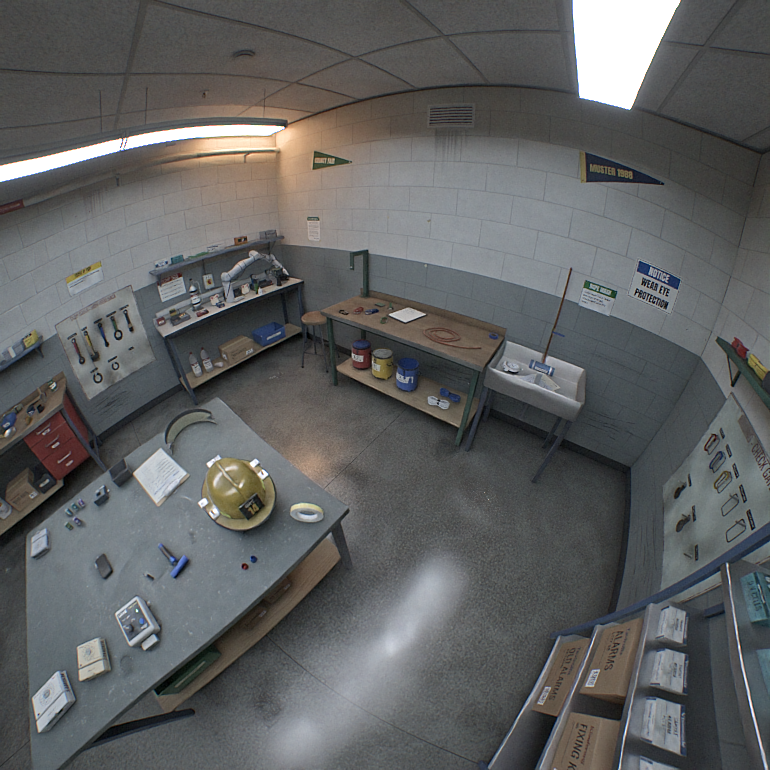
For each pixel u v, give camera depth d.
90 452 1.522
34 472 1.049
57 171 0.741
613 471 2.034
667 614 0.402
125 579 0.555
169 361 2.583
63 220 1.007
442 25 0.593
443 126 1.597
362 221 2.471
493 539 1.650
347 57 0.957
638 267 1.335
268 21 0.470
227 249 2.521
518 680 0.816
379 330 2.204
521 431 2.510
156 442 1.164
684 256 1.063
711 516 0.624
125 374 2.122
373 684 0.876
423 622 1.209
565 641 0.889
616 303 1.551
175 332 2.160
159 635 0.439
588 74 0.411
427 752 0.493
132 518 0.787
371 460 2.223
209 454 1.157
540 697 0.617
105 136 0.564
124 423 2.224
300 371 3.226
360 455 2.261
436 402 2.480
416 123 1.690
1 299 0.694
